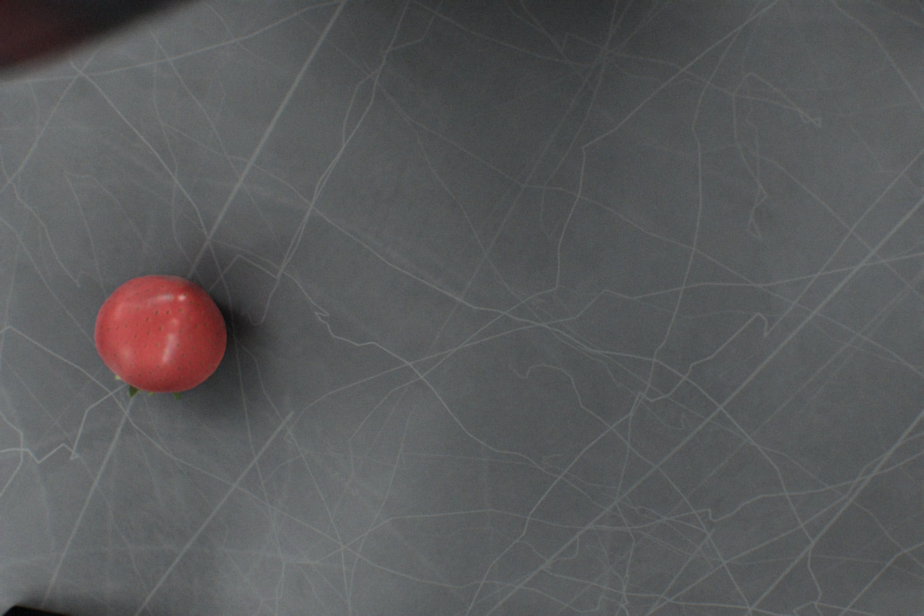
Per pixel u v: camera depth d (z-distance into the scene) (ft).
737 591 0.657
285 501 0.696
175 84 0.618
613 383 0.628
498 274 0.619
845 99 0.554
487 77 0.584
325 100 0.605
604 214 0.597
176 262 0.654
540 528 0.668
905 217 0.568
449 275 0.625
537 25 0.570
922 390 0.596
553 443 0.648
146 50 0.614
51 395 0.702
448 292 0.628
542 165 0.594
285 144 0.617
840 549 0.636
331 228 0.629
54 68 0.628
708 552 0.652
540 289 0.617
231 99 0.614
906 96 0.548
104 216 0.653
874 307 0.586
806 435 0.617
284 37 0.597
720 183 0.579
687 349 0.613
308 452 0.681
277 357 0.663
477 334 0.634
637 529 0.656
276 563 0.713
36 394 0.704
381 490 0.680
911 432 0.605
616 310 0.613
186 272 0.655
